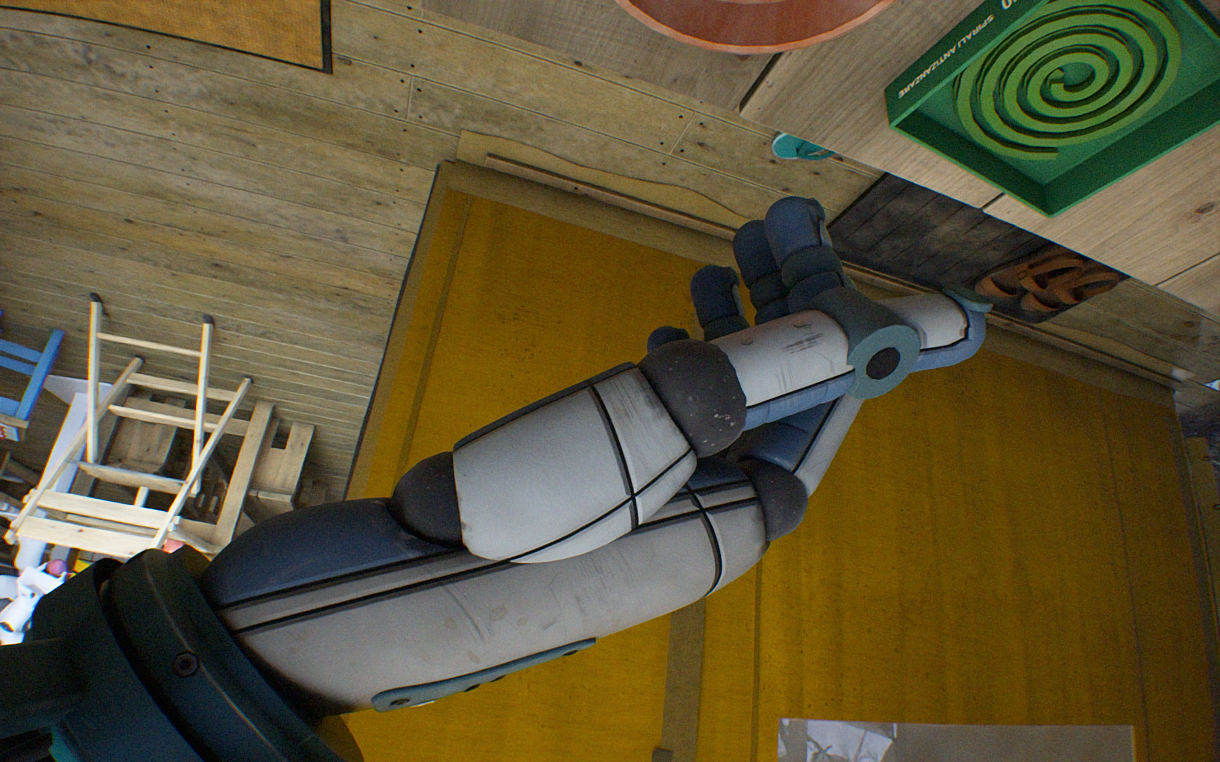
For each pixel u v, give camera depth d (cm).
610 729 117.0
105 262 204.2
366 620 10.2
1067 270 161.7
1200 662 175.5
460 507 10.8
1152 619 174.2
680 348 11.6
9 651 7.9
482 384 132.4
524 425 11.2
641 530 11.5
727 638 130.7
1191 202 41.7
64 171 161.4
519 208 150.5
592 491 10.7
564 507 10.7
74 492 270.5
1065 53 32.0
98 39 121.2
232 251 193.5
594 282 150.0
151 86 133.5
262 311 227.9
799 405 12.1
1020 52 32.7
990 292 169.6
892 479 159.0
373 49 123.1
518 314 140.8
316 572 10.3
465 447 11.3
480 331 136.4
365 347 247.8
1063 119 36.3
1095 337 193.3
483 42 120.4
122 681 8.7
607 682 119.8
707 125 134.9
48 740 8.3
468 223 144.9
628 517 11.1
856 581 145.5
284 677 10.1
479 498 10.7
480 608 10.6
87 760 8.4
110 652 8.9
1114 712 157.9
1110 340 193.7
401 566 10.4
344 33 119.9
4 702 7.2
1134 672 165.1
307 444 335.3
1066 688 155.1
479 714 110.8
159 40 121.9
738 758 122.9
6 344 242.5
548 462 10.7
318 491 453.4
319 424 338.2
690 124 135.1
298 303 220.4
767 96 38.6
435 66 126.3
